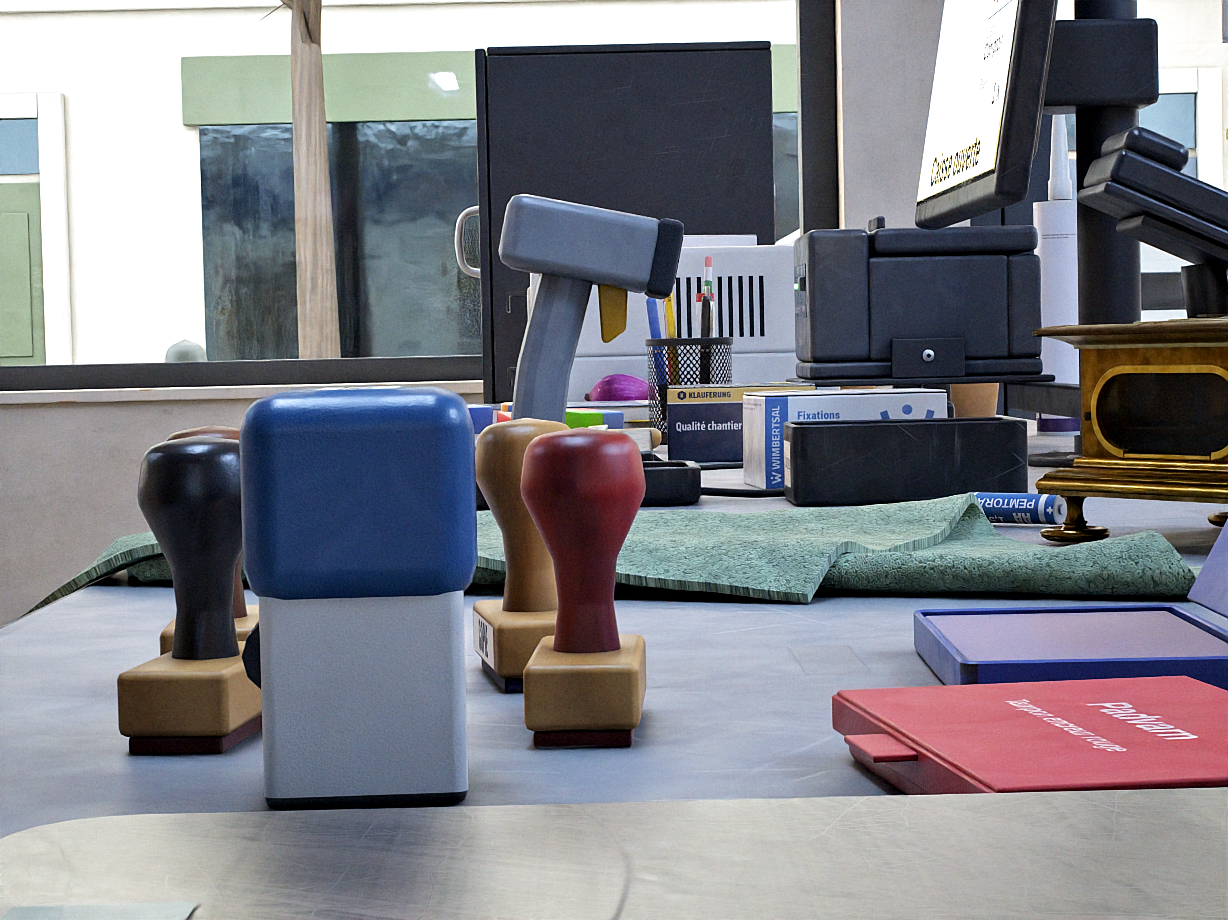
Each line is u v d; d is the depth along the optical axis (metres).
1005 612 0.691
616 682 0.534
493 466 0.639
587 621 0.556
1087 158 1.683
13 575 3.626
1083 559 0.815
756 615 0.794
